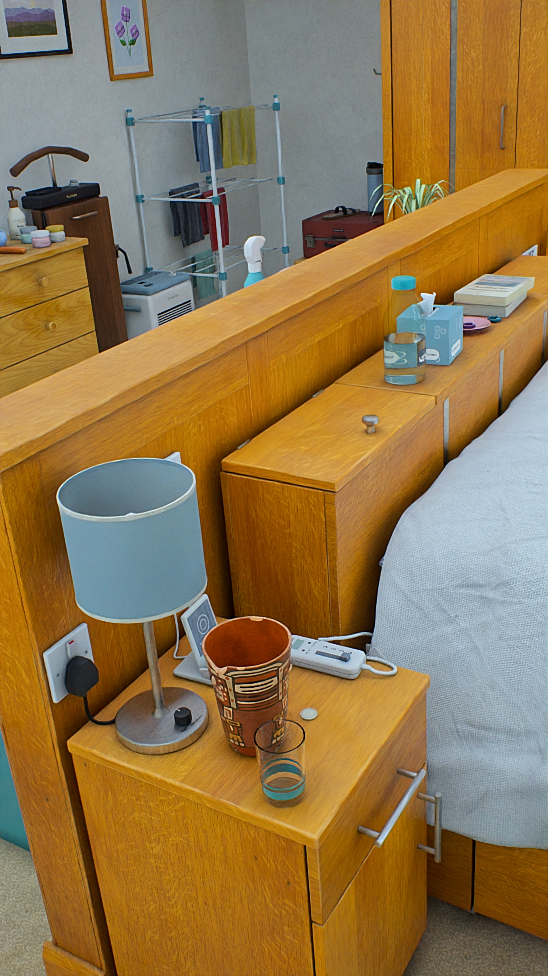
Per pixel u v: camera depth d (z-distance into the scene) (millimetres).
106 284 4115
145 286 4252
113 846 1432
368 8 4658
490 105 3956
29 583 1277
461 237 2438
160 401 1460
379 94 4804
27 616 1291
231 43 4934
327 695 1422
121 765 1322
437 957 1691
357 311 1993
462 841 1673
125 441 1403
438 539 1600
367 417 1643
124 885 1462
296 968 1318
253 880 1285
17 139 3820
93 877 1518
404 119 4163
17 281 3332
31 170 3911
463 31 3892
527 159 3969
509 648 1510
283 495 1550
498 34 3829
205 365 1547
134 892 1456
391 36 4052
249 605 1694
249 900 1309
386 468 1657
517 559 1520
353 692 1424
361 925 1381
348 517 1555
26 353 3426
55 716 1370
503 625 1522
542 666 1485
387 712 1378
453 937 1726
